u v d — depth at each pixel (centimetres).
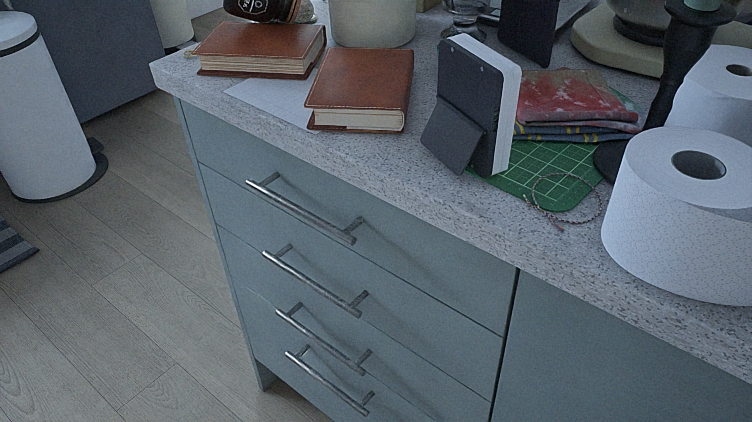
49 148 195.6
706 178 48.4
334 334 97.8
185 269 177.9
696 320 45.9
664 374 53.8
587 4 97.3
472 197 58.5
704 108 61.0
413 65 77.9
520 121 65.0
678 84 53.5
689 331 46.7
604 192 58.4
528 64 80.9
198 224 194.1
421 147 65.8
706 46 50.2
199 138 92.0
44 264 181.5
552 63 80.9
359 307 86.7
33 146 192.1
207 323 161.4
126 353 154.3
